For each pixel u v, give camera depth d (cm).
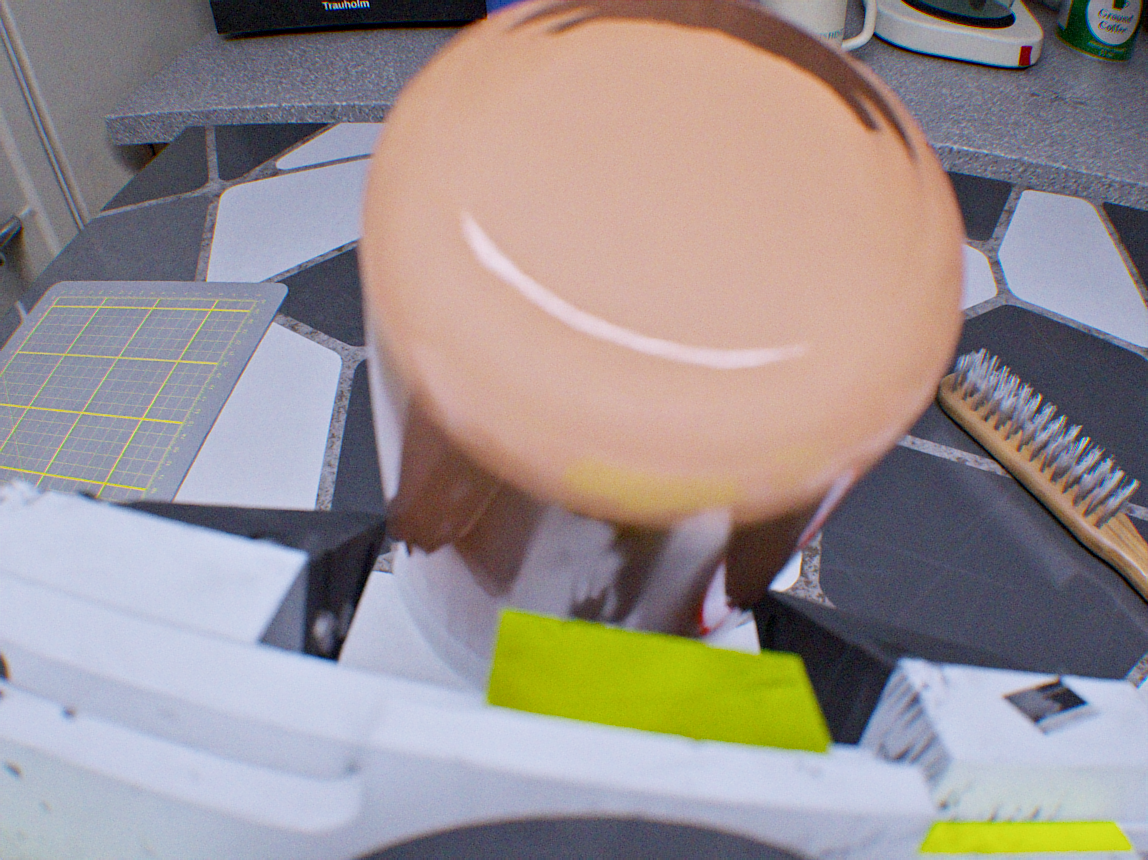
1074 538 37.6
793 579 37.5
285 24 86.5
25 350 52.0
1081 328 48.1
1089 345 47.0
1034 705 9.4
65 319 54.0
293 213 60.9
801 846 5.8
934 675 9.8
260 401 47.2
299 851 5.9
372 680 7.6
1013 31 73.9
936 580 36.8
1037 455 39.4
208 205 63.0
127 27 83.6
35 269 83.4
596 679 6.7
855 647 11.6
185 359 49.8
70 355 51.1
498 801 5.7
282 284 54.4
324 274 55.2
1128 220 56.7
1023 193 59.0
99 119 83.0
